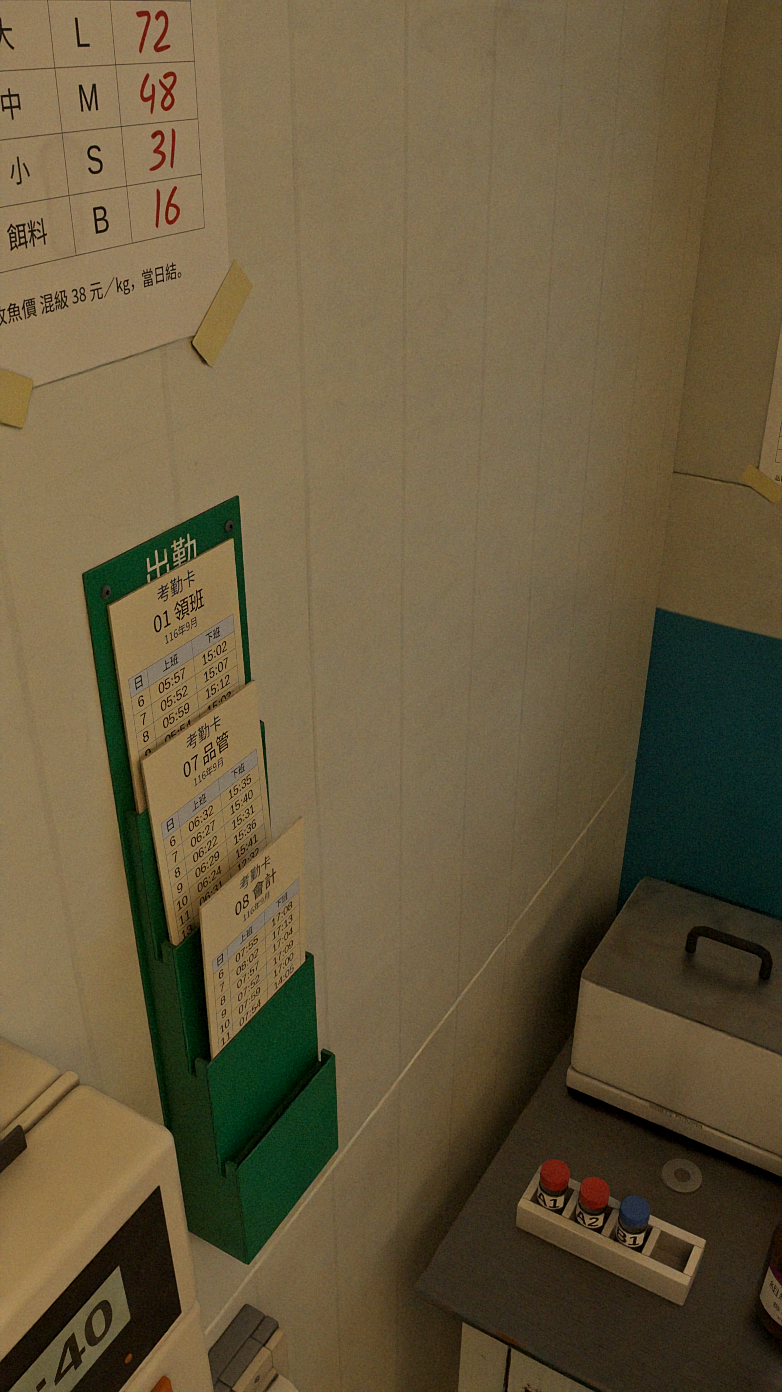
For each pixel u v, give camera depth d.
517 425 0.810
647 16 0.822
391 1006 0.890
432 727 0.819
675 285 1.031
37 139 0.392
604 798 1.274
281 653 0.621
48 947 0.515
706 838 1.355
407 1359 1.194
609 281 0.890
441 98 0.612
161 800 0.539
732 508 1.164
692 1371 0.882
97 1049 0.568
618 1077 1.077
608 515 1.033
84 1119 0.449
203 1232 0.682
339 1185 0.895
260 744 0.601
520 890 1.097
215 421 0.521
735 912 1.121
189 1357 0.507
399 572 0.714
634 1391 0.869
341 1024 0.817
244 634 0.582
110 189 0.427
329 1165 0.866
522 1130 1.083
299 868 0.624
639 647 1.237
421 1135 1.035
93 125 0.412
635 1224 0.933
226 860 0.598
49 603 0.460
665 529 1.207
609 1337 0.907
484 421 0.762
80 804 0.509
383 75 0.561
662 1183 1.032
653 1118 1.077
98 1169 0.430
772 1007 1.012
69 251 0.418
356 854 0.766
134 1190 0.430
